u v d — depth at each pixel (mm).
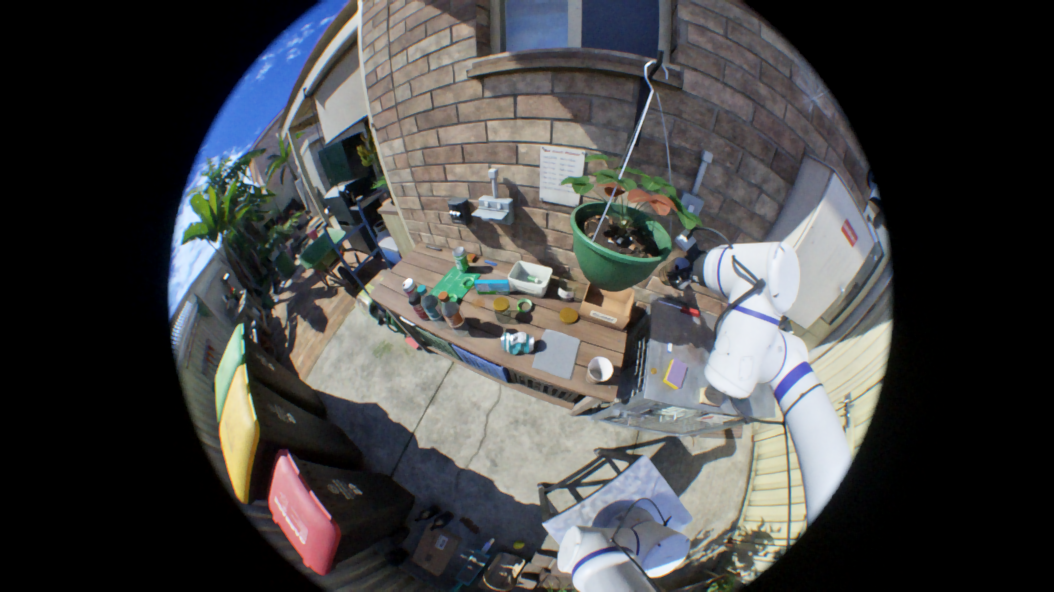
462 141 621
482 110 506
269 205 3418
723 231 486
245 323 1068
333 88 438
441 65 371
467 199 830
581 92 382
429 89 455
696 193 442
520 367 705
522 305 880
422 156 717
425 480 887
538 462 1035
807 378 84
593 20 201
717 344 222
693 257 342
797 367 111
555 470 996
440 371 1434
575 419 1221
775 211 312
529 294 909
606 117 419
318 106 536
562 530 378
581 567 147
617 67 271
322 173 3221
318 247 1786
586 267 449
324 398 1115
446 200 882
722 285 242
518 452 1080
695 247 335
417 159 736
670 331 703
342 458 673
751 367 158
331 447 632
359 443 955
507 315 849
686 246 337
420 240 1202
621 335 780
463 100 485
